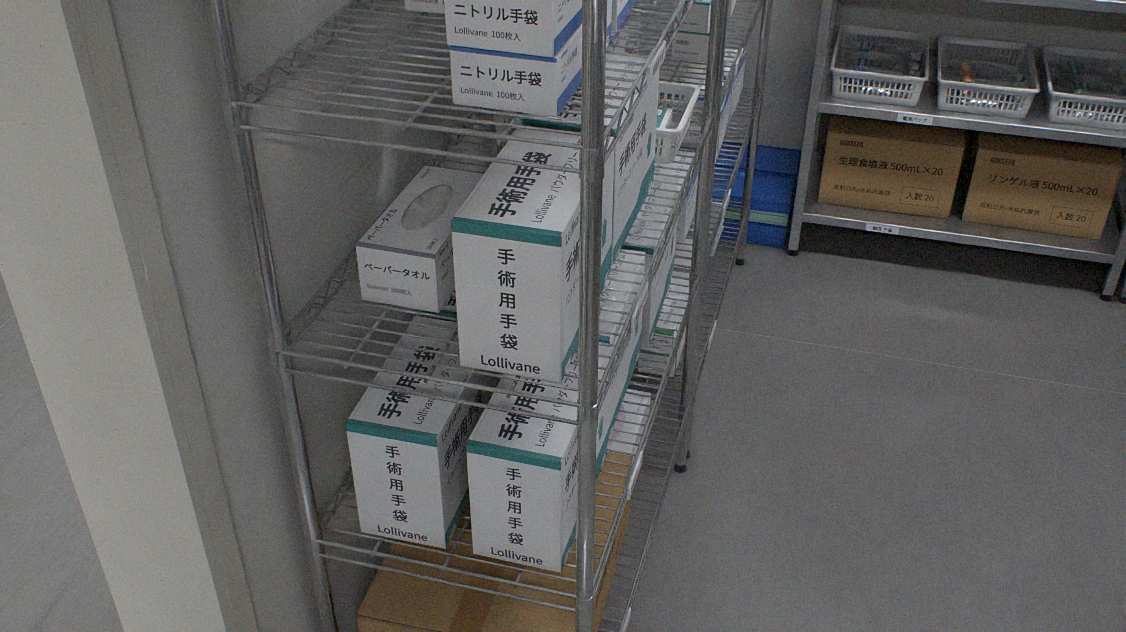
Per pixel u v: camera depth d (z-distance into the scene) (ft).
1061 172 10.112
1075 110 9.644
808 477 8.442
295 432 5.039
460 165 6.964
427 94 4.177
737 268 10.861
